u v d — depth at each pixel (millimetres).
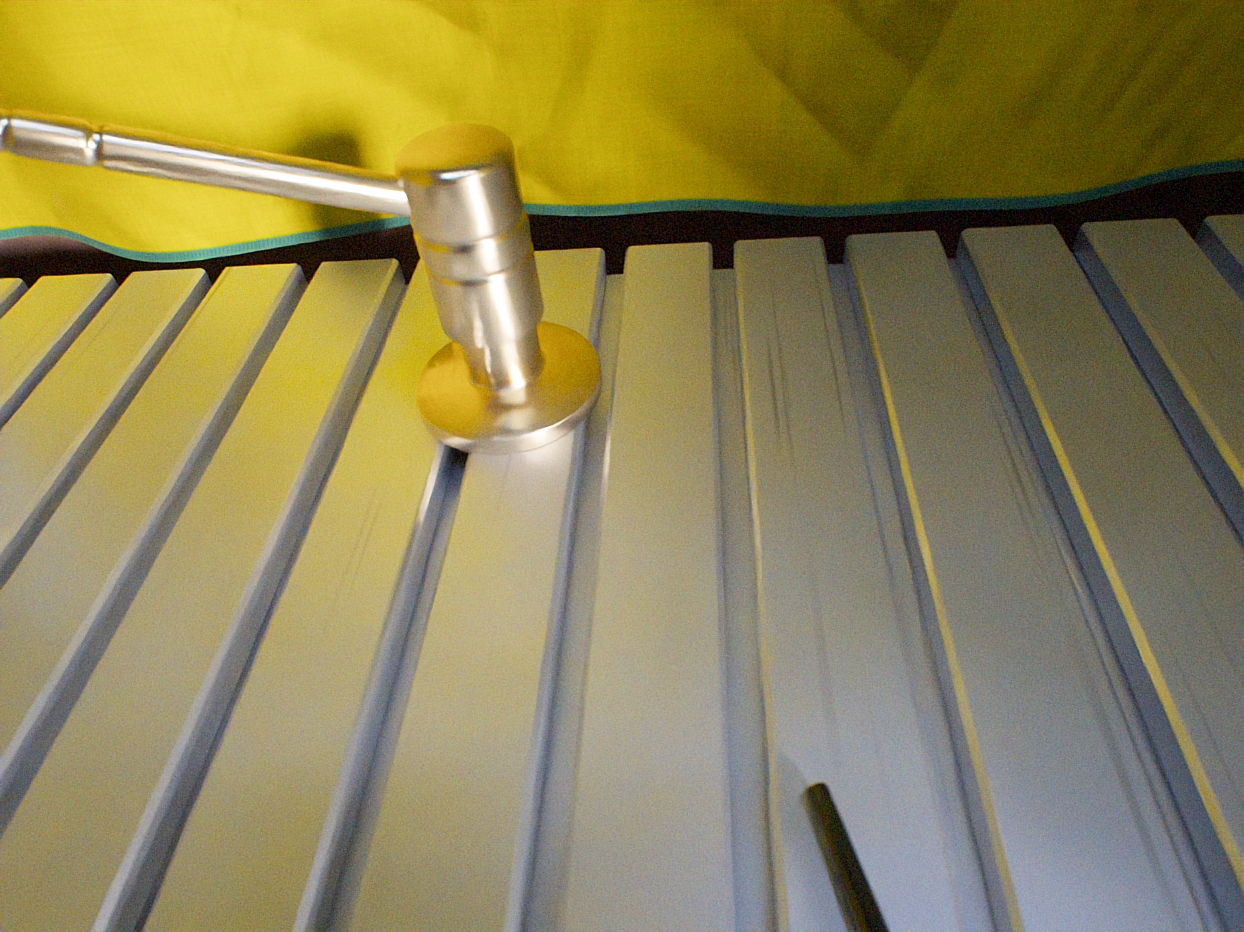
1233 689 168
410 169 195
